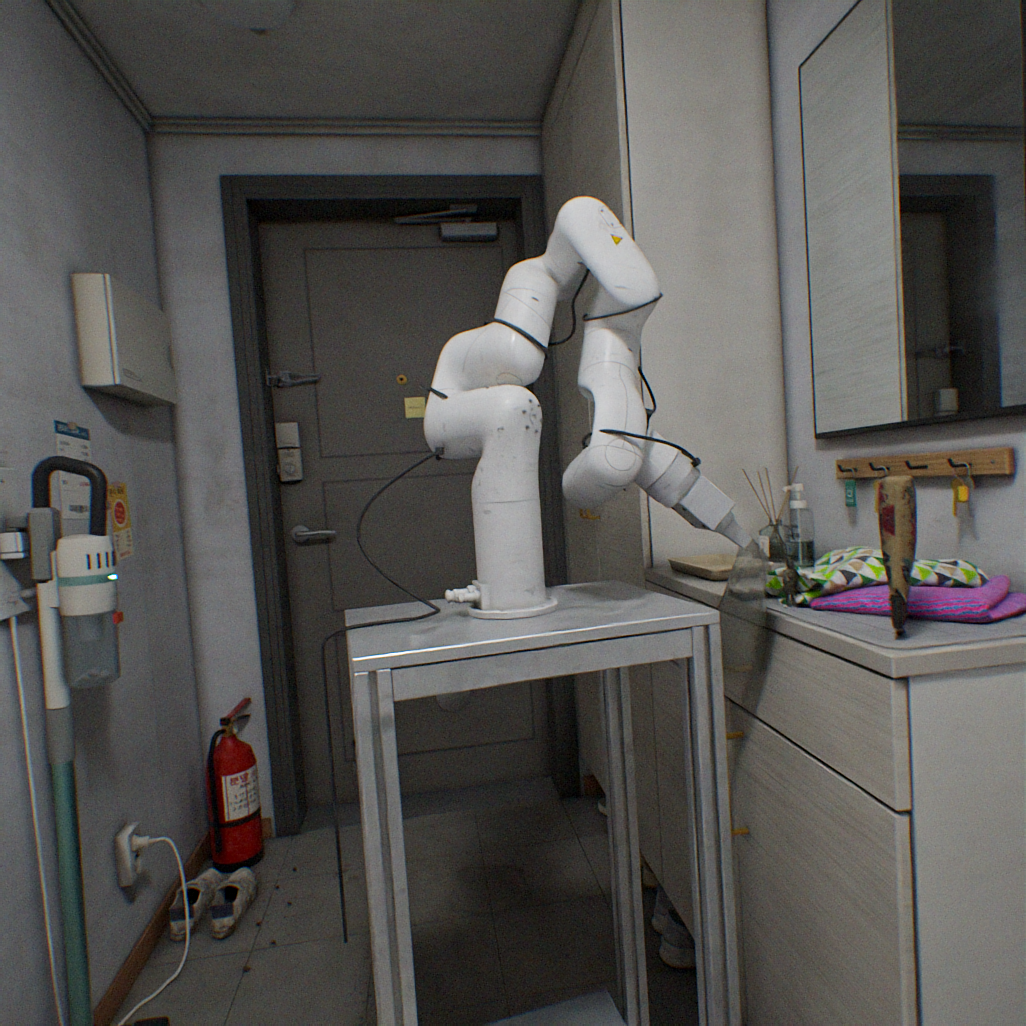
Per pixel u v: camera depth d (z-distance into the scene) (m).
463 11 1.686
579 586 1.120
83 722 1.452
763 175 1.516
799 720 0.913
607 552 1.810
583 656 0.806
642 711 1.606
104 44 1.719
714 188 1.500
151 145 2.081
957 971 0.747
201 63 1.819
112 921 1.513
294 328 2.307
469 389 0.991
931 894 0.739
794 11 1.402
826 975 0.893
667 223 1.488
